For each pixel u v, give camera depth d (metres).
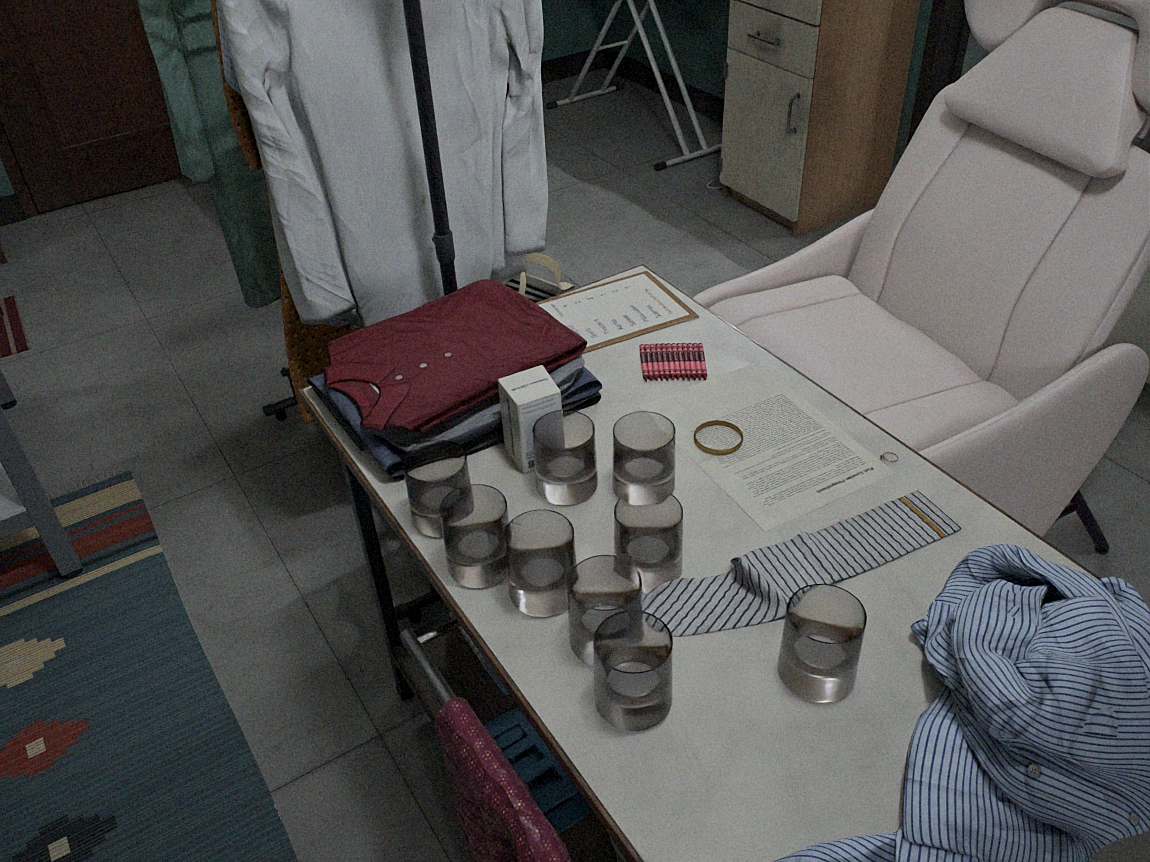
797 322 1.860
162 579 2.194
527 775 1.579
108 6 3.444
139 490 2.436
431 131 1.498
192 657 2.019
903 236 1.889
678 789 0.943
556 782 1.583
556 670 1.057
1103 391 1.664
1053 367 1.671
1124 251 1.573
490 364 1.352
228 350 2.910
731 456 1.317
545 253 3.291
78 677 1.991
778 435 1.347
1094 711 0.850
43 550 2.280
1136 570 2.104
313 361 1.876
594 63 4.629
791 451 1.320
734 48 3.197
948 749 0.909
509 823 1.027
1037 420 1.621
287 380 2.778
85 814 1.754
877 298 1.994
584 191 3.646
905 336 1.831
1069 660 0.870
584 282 3.133
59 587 2.186
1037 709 0.841
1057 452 1.710
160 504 2.393
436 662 1.788
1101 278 1.595
